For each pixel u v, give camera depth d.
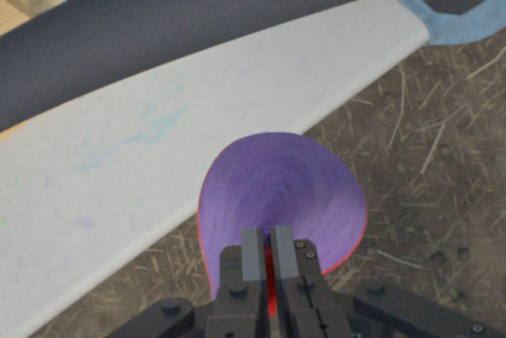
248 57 0.778
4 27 0.669
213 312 0.236
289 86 0.777
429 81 1.512
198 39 0.051
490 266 1.503
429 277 1.505
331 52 0.776
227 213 0.417
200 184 0.777
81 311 1.520
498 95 1.508
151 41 0.051
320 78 0.776
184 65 0.779
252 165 0.411
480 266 1.503
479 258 1.504
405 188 1.509
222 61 0.779
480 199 1.506
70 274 0.779
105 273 0.783
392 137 1.509
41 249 0.780
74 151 0.781
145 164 0.779
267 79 0.777
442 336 0.216
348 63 0.776
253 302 0.239
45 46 0.055
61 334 1.520
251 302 0.239
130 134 0.779
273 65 0.777
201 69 0.779
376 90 1.514
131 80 0.780
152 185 0.778
